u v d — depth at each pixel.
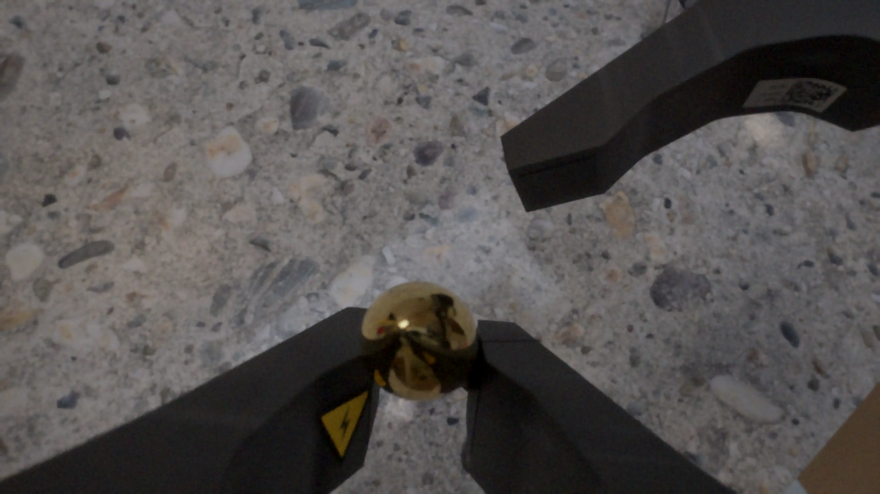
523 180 0.100
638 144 0.104
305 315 0.231
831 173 0.296
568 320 0.245
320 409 0.075
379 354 0.065
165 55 0.270
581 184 0.106
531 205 0.113
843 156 0.301
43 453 0.200
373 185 0.258
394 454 0.215
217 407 0.062
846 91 0.092
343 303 0.235
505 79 0.291
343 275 0.239
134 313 0.222
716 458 0.231
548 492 0.069
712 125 0.298
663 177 0.281
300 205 0.249
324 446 0.078
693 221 0.273
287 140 0.261
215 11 0.283
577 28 0.312
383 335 0.063
